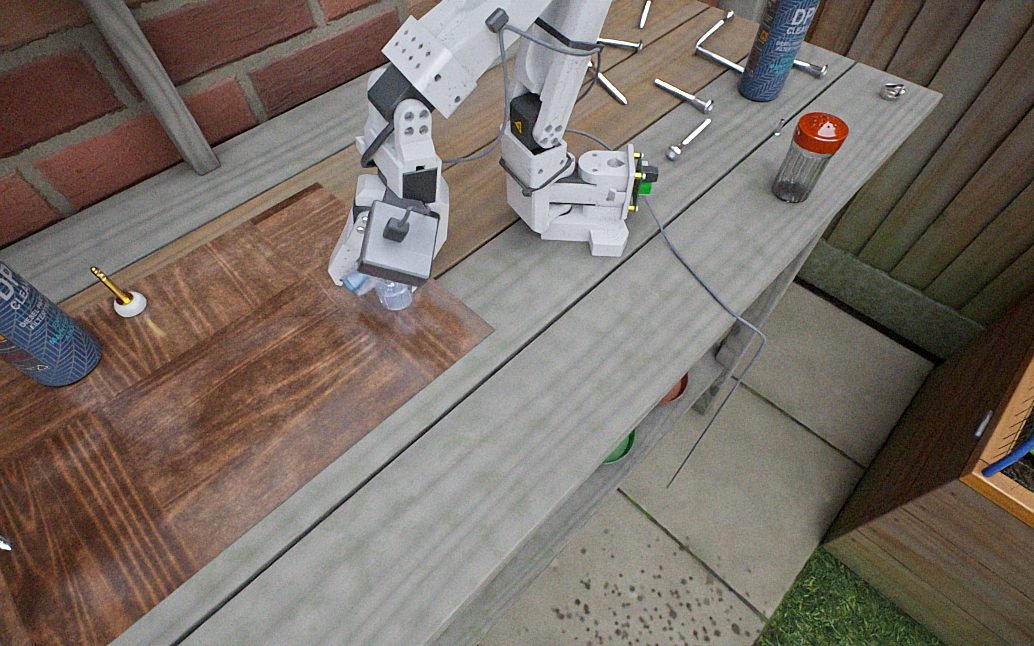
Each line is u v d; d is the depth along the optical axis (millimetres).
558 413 403
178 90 550
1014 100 1000
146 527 358
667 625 1068
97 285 480
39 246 508
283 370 426
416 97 323
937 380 1275
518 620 1076
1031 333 938
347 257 412
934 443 971
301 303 464
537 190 431
